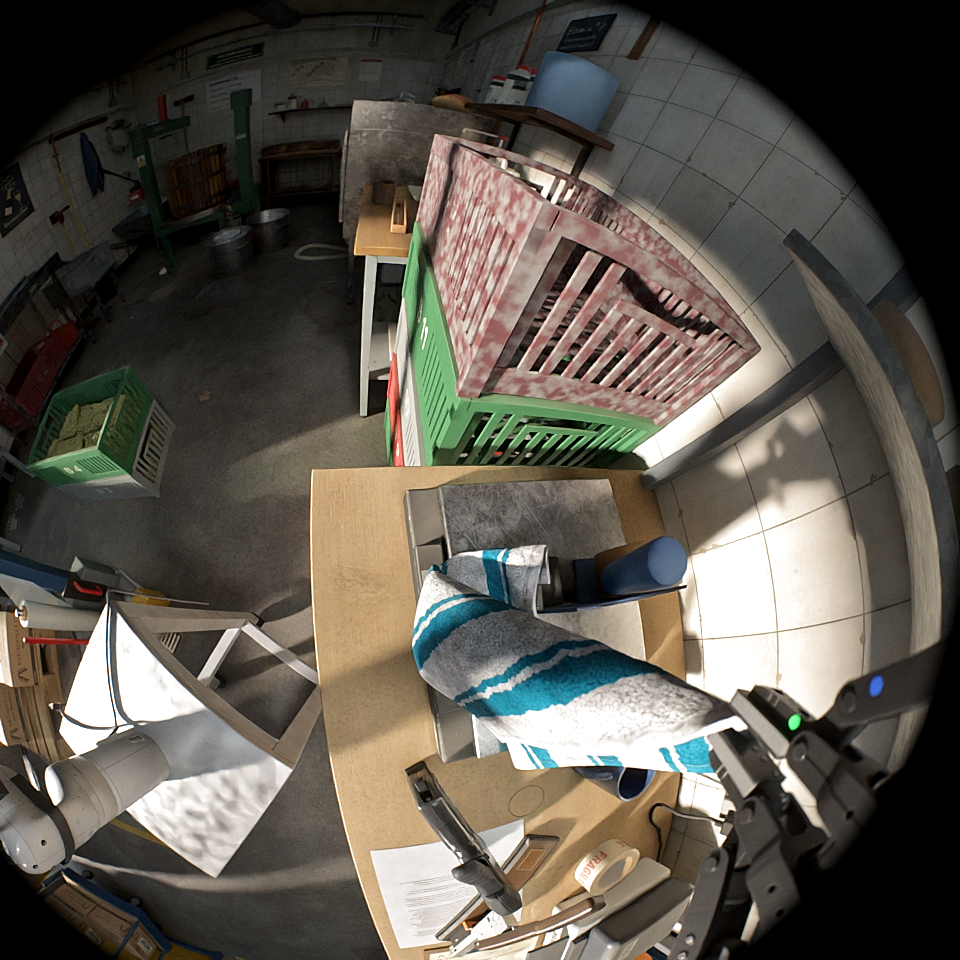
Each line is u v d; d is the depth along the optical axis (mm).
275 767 300
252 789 278
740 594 300
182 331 1434
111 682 271
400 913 181
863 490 95
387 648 328
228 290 1625
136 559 1007
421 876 219
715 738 56
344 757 275
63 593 599
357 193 965
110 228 1077
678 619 408
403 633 336
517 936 111
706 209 196
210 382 1350
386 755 284
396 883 209
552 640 151
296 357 1486
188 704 301
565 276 542
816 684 126
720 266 234
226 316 1522
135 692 281
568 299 224
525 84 252
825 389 134
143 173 700
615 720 100
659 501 483
